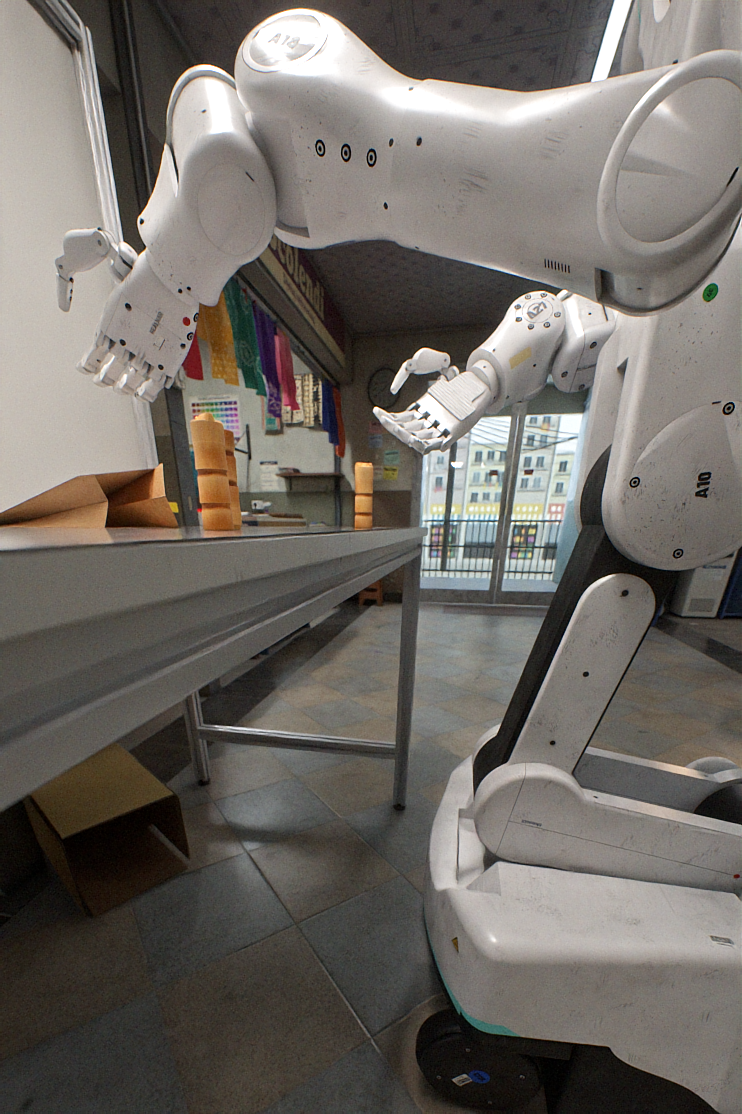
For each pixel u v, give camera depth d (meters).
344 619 4.428
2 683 0.110
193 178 0.352
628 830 0.620
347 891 1.144
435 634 3.833
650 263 0.288
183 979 0.921
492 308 3.882
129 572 0.134
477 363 0.617
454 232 0.341
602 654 0.564
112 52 1.455
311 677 2.744
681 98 0.257
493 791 0.637
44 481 0.932
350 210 0.368
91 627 0.135
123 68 1.488
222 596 0.207
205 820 1.416
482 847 0.824
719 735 2.002
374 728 2.060
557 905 0.593
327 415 4.243
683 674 2.823
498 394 0.630
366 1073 0.765
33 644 0.117
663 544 0.475
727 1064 0.559
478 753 0.775
